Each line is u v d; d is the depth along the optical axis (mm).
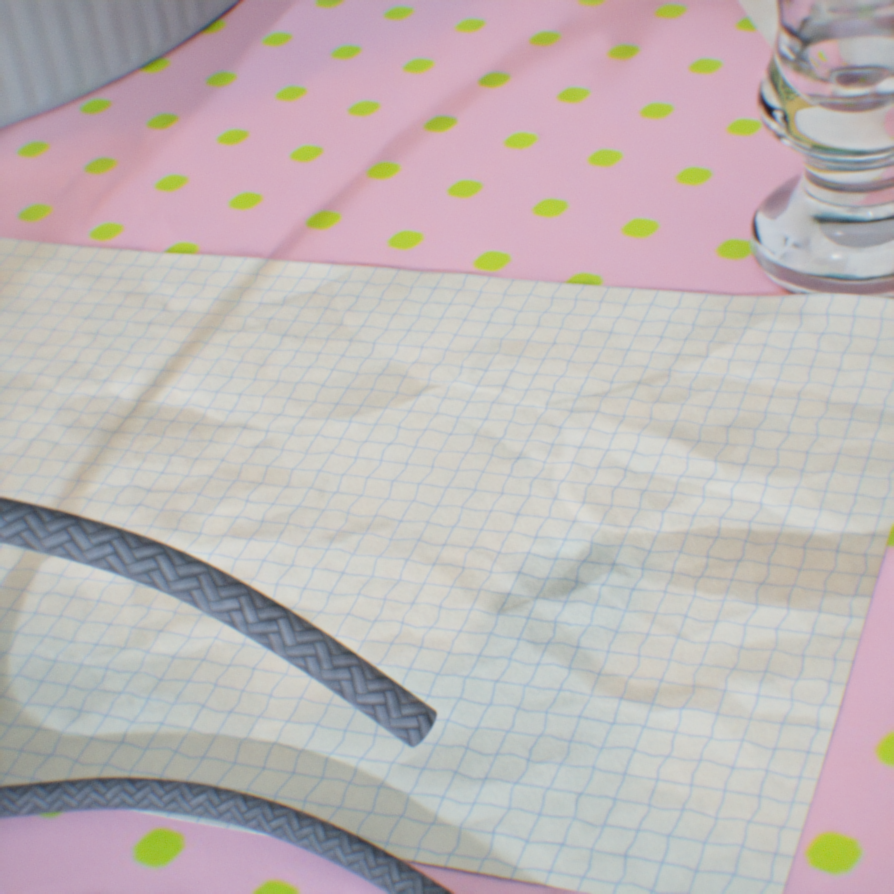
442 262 432
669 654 329
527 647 335
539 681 329
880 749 308
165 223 462
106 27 511
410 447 382
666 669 327
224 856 310
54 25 502
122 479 387
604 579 346
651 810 304
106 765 328
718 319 400
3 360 426
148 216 466
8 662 351
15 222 472
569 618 339
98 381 415
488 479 371
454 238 439
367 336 413
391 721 230
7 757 333
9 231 470
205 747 328
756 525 351
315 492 375
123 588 362
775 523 351
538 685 328
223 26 539
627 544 352
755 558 344
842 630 328
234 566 362
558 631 337
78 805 318
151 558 224
